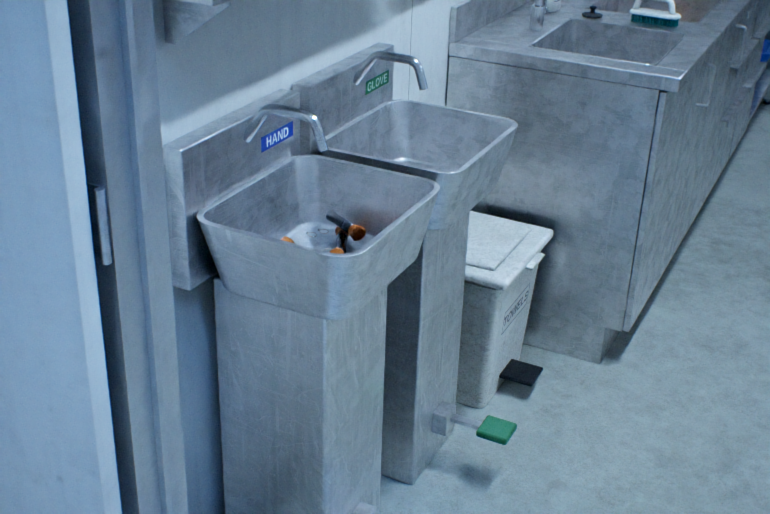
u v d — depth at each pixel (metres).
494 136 2.405
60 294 1.255
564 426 2.779
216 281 1.957
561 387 2.949
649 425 2.795
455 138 2.449
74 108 1.172
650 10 3.152
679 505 2.500
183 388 2.053
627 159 2.774
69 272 1.236
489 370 2.775
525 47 2.851
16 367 1.334
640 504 2.499
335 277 1.748
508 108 2.875
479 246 2.753
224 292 1.958
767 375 3.040
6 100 1.159
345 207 2.123
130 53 1.203
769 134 4.998
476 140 2.426
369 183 2.087
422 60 2.749
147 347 1.388
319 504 2.067
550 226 2.959
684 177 3.270
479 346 2.736
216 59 1.899
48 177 1.185
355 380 2.059
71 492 1.401
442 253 2.348
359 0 2.351
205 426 2.164
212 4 1.580
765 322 3.326
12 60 1.133
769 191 4.337
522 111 2.859
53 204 1.200
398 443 2.500
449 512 2.451
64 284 1.246
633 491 2.542
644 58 3.122
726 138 4.037
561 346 3.104
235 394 2.054
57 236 1.218
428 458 2.597
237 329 1.981
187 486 2.153
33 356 1.315
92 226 1.274
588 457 2.659
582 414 2.832
